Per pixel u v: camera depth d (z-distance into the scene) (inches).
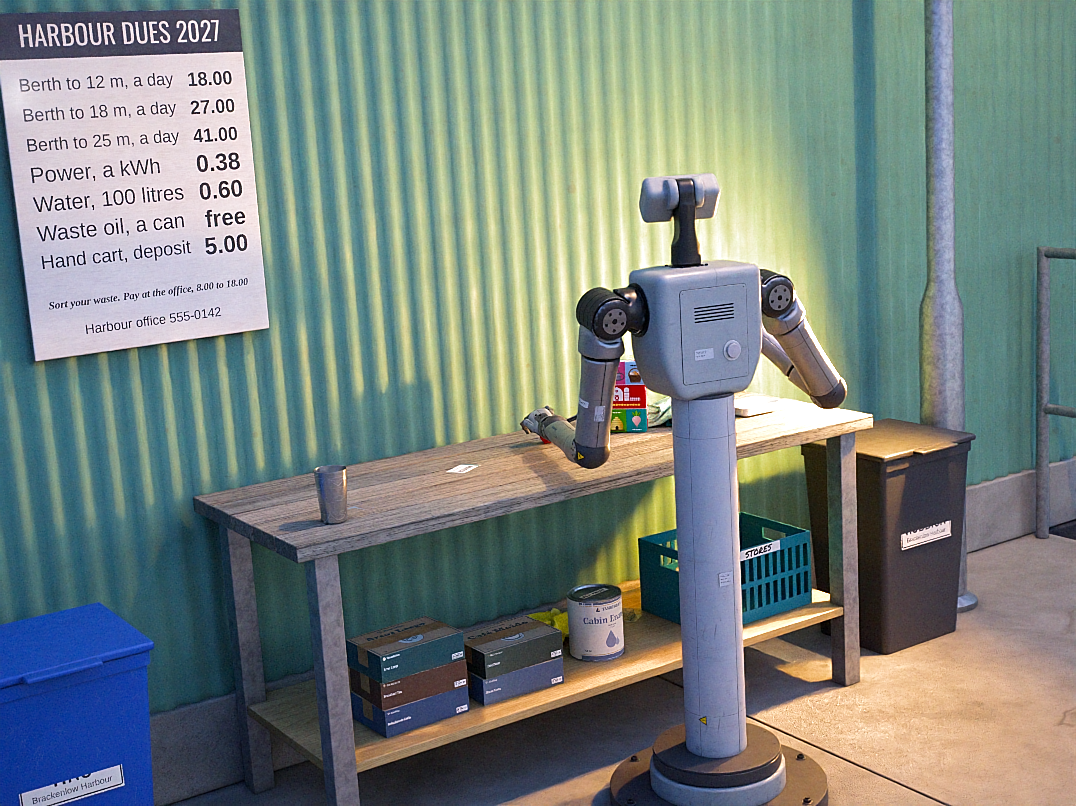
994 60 211.09
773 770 144.45
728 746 145.05
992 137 212.15
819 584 190.36
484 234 167.69
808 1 190.34
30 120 137.69
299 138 154.07
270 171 152.97
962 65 206.75
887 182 201.63
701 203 138.90
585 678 156.04
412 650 144.59
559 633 154.41
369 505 144.01
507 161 168.03
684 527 141.91
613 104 175.13
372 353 161.79
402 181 161.48
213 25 146.12
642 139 178.72
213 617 155.26
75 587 147.38
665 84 179.27
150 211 145.00
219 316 150.27
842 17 193.95
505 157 167.75
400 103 159.97
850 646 173.88
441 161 163.71
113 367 146.61
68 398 143.99
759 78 187.32
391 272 161.79
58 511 145.04
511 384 172.60
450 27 161.78
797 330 145.51
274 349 155.32
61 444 144.69
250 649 153.58
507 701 151.29
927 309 190.96
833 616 171.90
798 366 148.77
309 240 156.09
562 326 175.15
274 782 157.11
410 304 164.01
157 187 145.08
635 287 138.63
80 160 140.67
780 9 187.40
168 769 154.07
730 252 188.17
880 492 178.15
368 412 162.88
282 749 161.10
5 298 140.11
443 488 148.71
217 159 148.07
